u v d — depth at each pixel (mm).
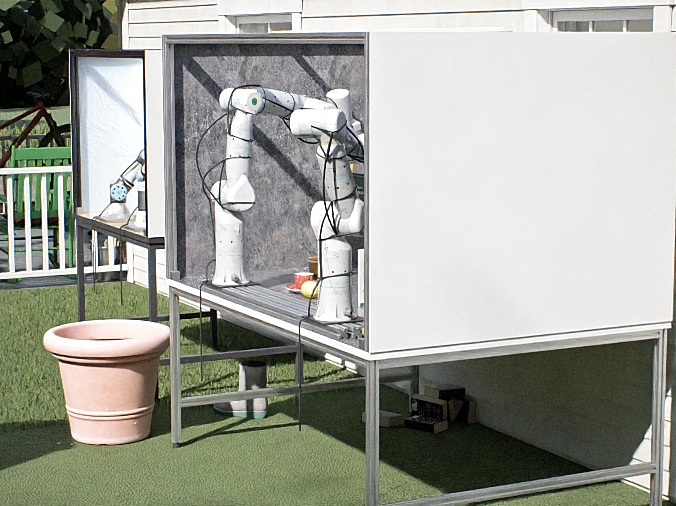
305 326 5691
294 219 7167
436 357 5384
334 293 5569
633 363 6313
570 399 6721
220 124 6938
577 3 6446
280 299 6078
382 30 6093
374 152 5145
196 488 6352
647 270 5740
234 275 6390
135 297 11062
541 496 6233
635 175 5660
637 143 5647
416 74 5183
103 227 8357
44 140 14855
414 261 5268
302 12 8846
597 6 6325
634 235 5692
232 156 6310
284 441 7097
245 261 6462
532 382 6980
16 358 8957
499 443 7056
